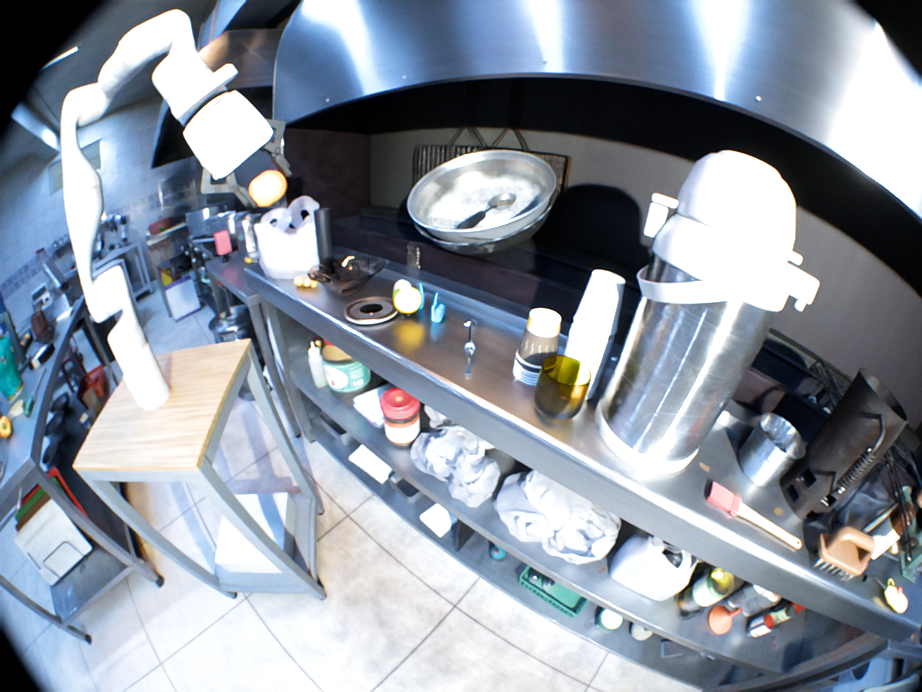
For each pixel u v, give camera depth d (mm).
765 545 316
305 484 1111
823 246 441
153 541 538
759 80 173
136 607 632
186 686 485
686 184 281
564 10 250
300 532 1047
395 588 1065
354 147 1069
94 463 349
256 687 618
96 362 1828
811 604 258
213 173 272
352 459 1379
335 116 920
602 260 800
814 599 253
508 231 676
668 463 415
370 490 1314
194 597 808
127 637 493
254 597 906
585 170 749
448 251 820
